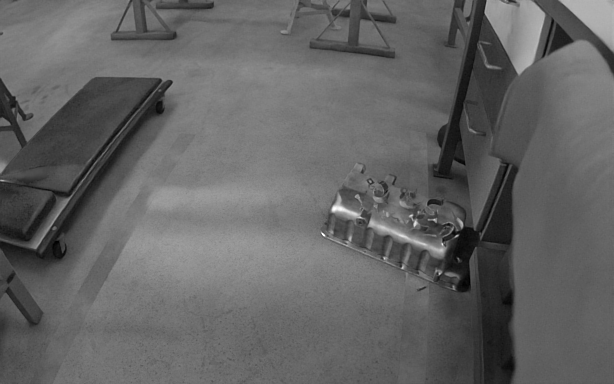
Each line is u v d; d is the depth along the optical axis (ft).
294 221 3.929
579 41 1.072
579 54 0.971
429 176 4.487
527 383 0.815
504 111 1.315
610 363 0.557
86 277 3.306
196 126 5.028
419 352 2.968
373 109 5.449
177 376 2.741
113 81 5.191
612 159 0.691
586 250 0.696
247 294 3.315
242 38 7.135
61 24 8.316
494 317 2.469
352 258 3.632
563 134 0.859
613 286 0.599
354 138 4.941
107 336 2.915
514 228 1.181
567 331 0.699
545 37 1.943
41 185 3.623
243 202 4.087
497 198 2.666
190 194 4.140
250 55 6.583
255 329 3.082
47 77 6.172
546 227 0.928
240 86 5.791
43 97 5.645
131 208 3.956
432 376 2.819
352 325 3.142
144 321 3.054
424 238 3.397
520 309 0.986
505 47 2.576
